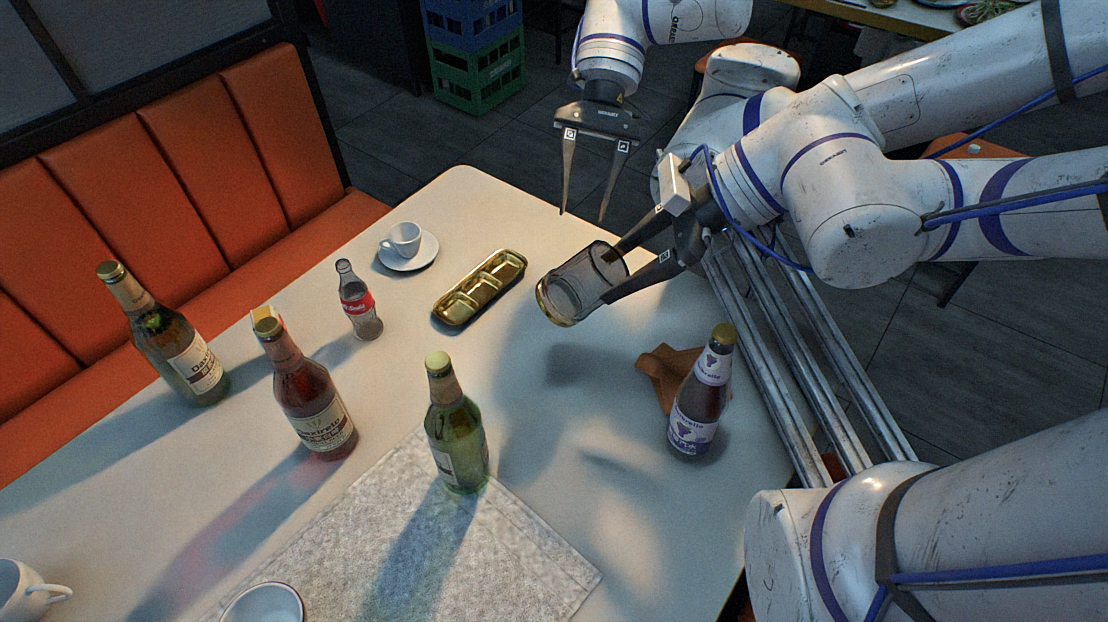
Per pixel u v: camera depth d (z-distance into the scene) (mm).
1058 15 647
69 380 1377
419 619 770
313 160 1652
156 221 1376
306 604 782
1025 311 2078
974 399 1854
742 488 885
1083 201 440
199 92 1338
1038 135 2739
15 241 1177
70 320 1328
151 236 1383
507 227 1250
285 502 873
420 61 2856
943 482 383
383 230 1245
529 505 869
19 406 1333
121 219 1316
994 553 320
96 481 896
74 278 1292
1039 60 662
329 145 1716
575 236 1232
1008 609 323
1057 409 1832
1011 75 680
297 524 853
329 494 881
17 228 1171
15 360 1273
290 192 1640
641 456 918
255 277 1563
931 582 376
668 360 1027
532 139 2741
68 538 843
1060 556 280
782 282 2169
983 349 1975
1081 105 2892
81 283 1308
